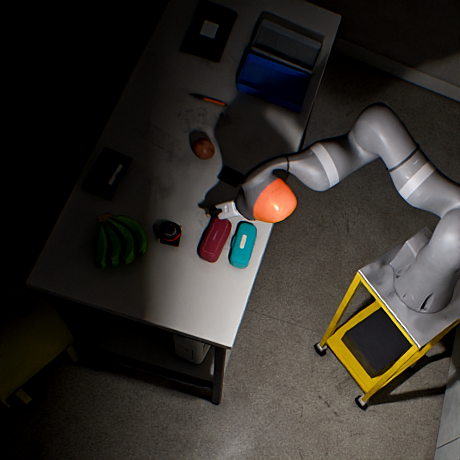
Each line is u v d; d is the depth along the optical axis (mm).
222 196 1980
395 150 1651
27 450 2382
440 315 2078
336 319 2442
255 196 1617
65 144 2876
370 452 2755
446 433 2647
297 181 3155
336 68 3494
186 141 2015
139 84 2043
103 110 2993
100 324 2404
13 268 2611
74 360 2492
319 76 2265
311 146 1659
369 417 2812
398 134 1636
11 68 2938
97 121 2963
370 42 3435
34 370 2263
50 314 2221
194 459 2539
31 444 2393
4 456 2353
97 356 2363
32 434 2407
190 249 1885
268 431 2663
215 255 1857
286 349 2818
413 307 2046
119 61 3116
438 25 3238
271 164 1616
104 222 1769
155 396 2585
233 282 1886
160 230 1830
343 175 1701
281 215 1635
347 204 3189
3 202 2699
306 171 1642
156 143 1982
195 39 2149
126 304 1771
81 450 2434
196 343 2247
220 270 1888
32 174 2780
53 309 2227
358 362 2651
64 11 3132
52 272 1745
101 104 3002
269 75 2196
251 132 2097
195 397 2629
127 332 2421
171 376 2408
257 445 2629
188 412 2599
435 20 3215
